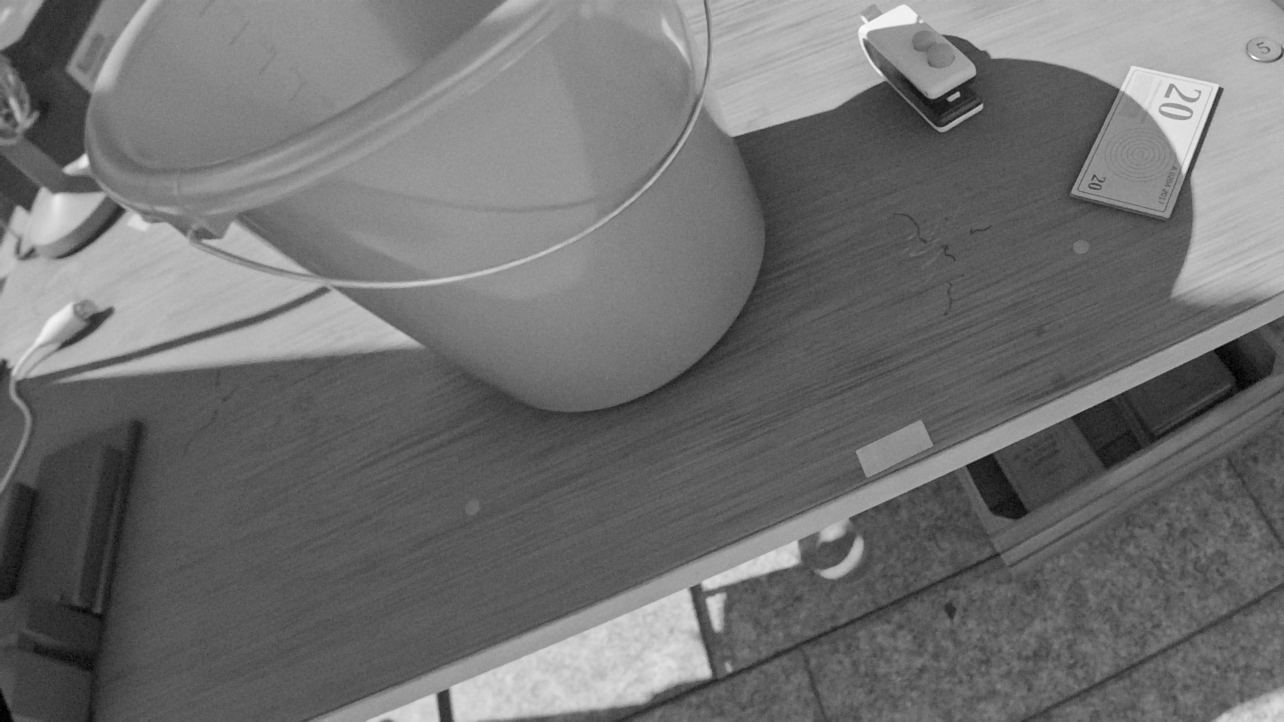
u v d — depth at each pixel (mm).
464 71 254
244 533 418
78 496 413
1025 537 1008
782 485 444
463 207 302
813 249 535
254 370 486
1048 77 619
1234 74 617
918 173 569
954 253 530
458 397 475
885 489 454
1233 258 523
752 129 599
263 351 495
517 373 404
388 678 375
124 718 346
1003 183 562
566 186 335
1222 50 632
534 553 419
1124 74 619
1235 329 510
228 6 334
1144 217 543
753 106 613
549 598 405
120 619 379
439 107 252
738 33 663
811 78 628
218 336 503
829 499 440
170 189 224
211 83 324
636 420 466
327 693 368
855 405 471
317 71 388
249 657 375
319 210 268
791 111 608
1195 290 510
